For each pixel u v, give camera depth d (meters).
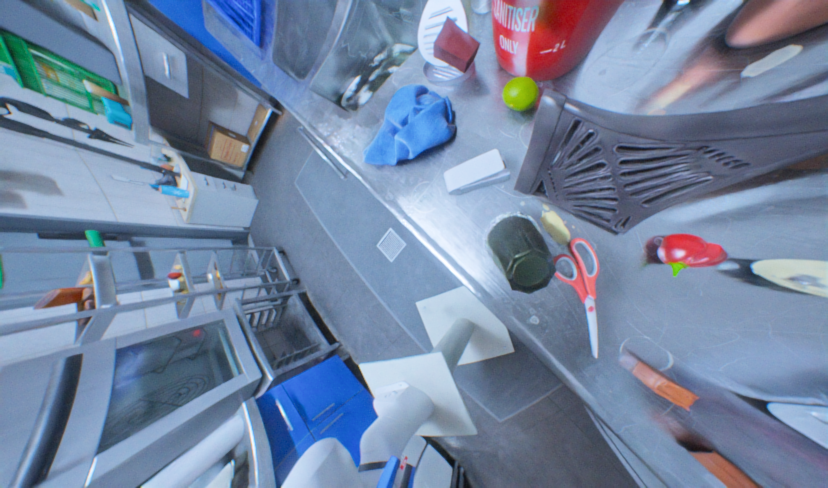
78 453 0.664
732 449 0.212
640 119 0.135
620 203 0.201
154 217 1.686
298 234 1.881
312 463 0.257
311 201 1.799
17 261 1.321
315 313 1.786
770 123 0.123
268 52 0.686
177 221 1.762
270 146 2.297
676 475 0.227
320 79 0.564
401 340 1.418
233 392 0.833
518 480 1.064
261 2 0.690
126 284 1.111
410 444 1.154
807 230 0.194
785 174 0.197
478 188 0.333
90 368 0.747
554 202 0.274
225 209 1.993
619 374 0.239
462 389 1.239
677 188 0.168
